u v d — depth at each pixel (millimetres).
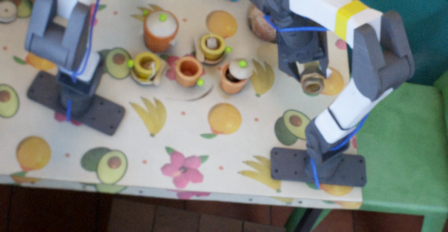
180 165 1791
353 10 1554
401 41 1547
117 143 1778
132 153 1776
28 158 1705
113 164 1751
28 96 1767
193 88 1897
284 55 1796
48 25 1427
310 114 1941
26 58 1823
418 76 2778
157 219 2041
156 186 1752
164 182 1761
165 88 1878
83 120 1773
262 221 2617
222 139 1850
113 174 1739
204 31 1984
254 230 2093
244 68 1885
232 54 1971
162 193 1771
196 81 1887
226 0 2047
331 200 1846
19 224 2401
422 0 2473
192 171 1791
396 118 2402
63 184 1717
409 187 2296
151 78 1872
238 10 2041
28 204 2440
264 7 1738
